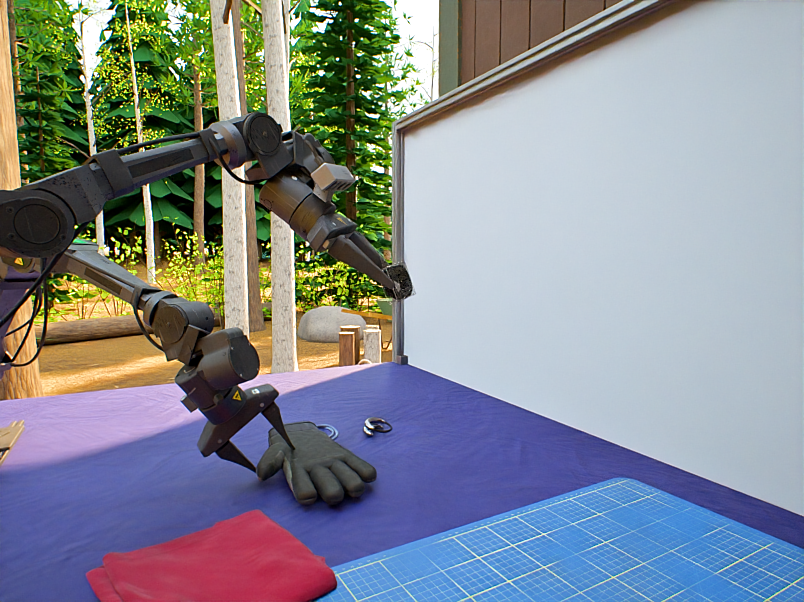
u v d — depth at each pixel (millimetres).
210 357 683
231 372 670
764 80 710
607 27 908
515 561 581
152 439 980
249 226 7544
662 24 842
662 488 771
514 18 1572
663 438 867
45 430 1032
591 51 973
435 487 775
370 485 781
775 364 711
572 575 555
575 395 1039
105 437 991
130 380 4672
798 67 674
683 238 823
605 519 674
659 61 849
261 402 757
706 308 794
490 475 817
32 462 870
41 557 594
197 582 534
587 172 991
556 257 1072
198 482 792
